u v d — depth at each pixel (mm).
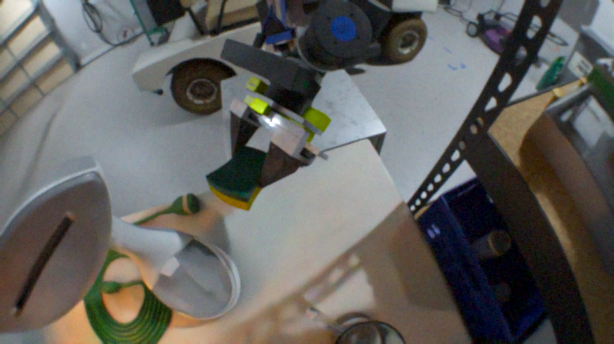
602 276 121
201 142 1492
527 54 158
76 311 285
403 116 1512
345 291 335
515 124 262
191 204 399
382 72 1793
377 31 1516
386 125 1474
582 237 158
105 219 104
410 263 350
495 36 1951
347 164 466
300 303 329
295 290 341
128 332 280
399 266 350
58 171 91
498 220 552
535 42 143
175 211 397
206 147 1464
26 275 56
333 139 568
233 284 318
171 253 276
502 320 307
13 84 1918
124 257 370
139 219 418
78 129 1763
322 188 440
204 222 412
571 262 147
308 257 370
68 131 1778
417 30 1584
